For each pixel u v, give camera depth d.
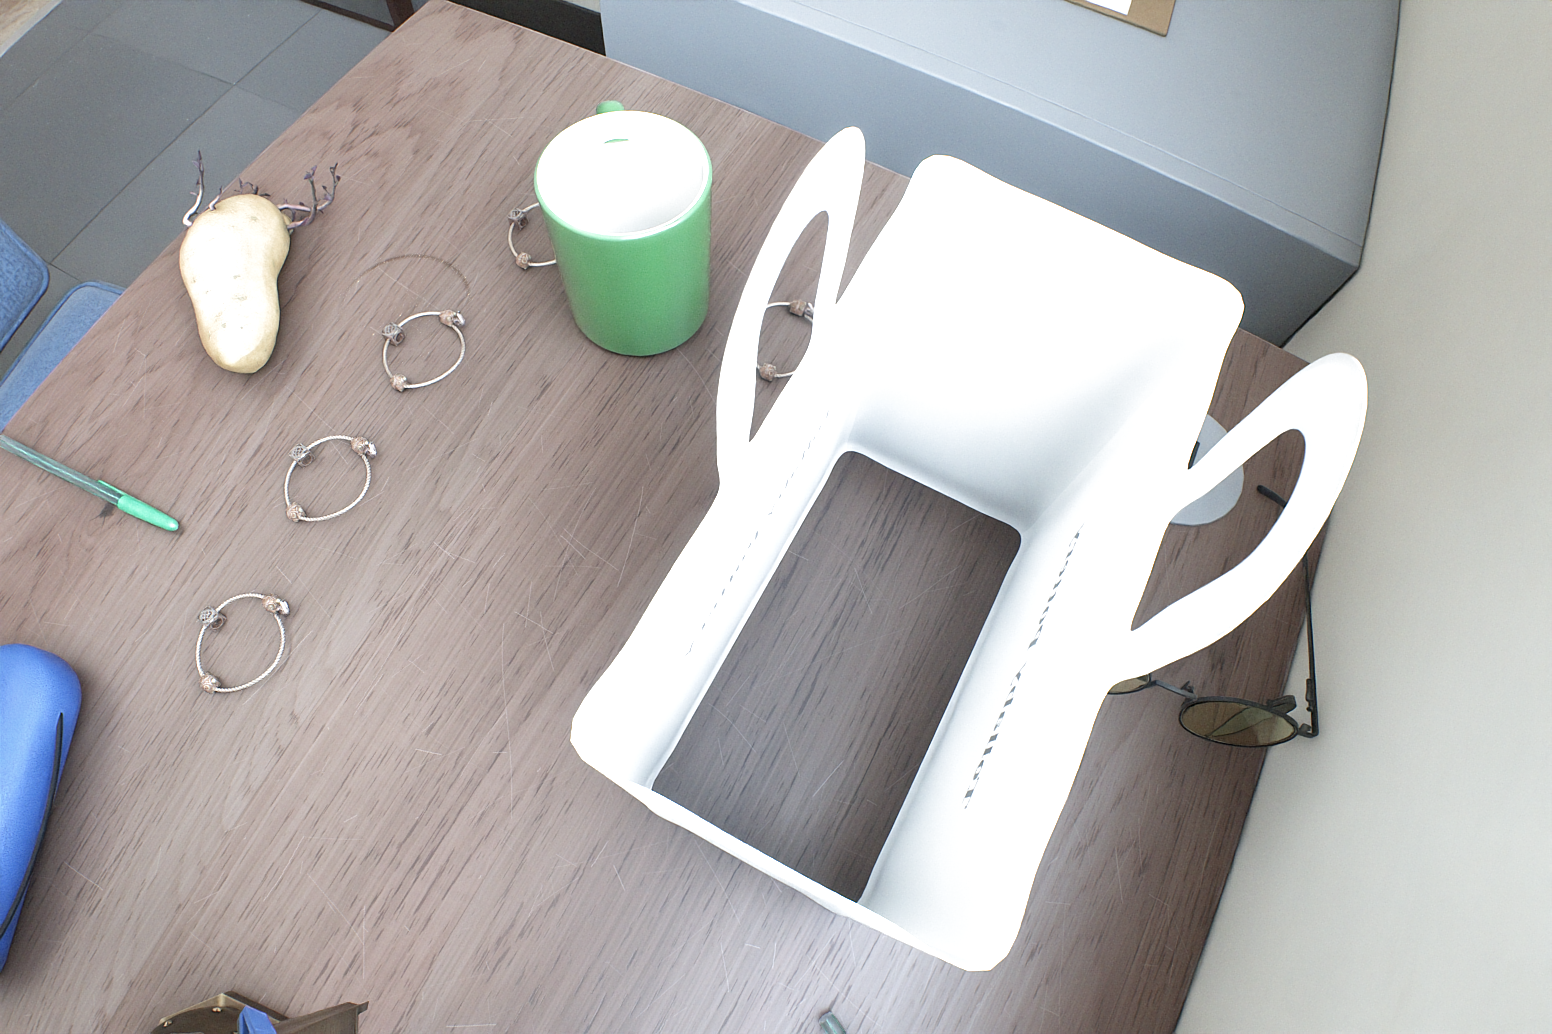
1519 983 0.187
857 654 0.386
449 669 0.374
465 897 0.339
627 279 0.377
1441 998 0.212
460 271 0.457
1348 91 0.608
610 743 0.233
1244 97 0.593
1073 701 0.208
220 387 0.423
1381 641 0.335
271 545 0.392
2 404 0.717
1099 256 0.251
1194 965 0.341
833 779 0.365
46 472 0.400
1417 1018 0.217
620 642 0.383
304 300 0.446
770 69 0.643
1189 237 0.588
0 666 0.326
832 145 0.148
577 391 0.432
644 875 0.346
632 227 0.447
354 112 0.501
